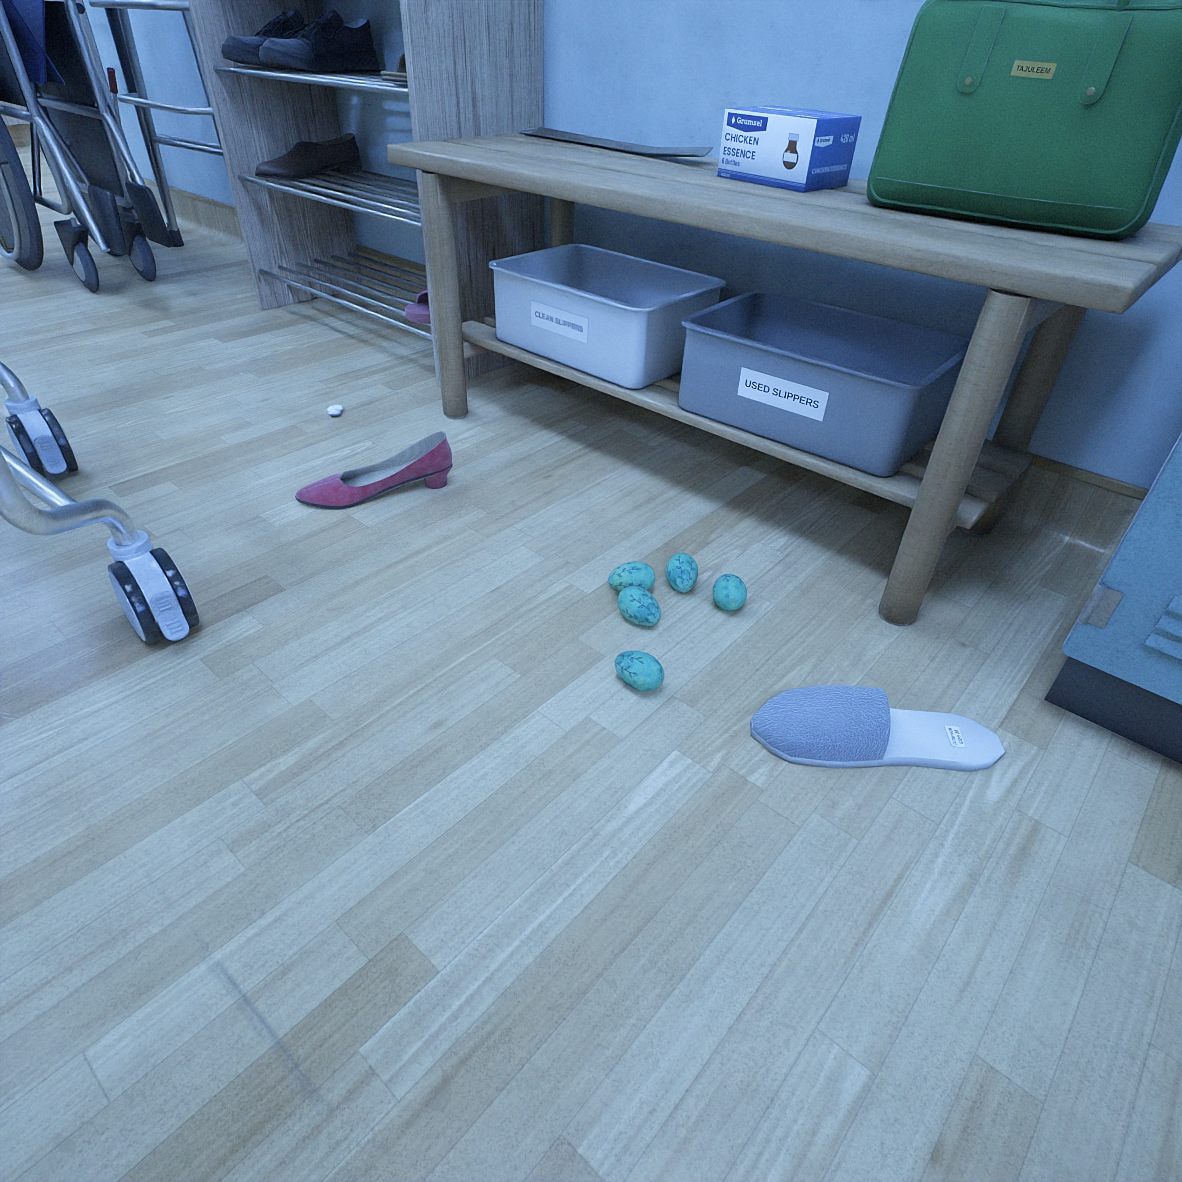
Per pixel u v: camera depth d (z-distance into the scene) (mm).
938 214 877
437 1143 517
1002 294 732
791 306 1169
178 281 2115
